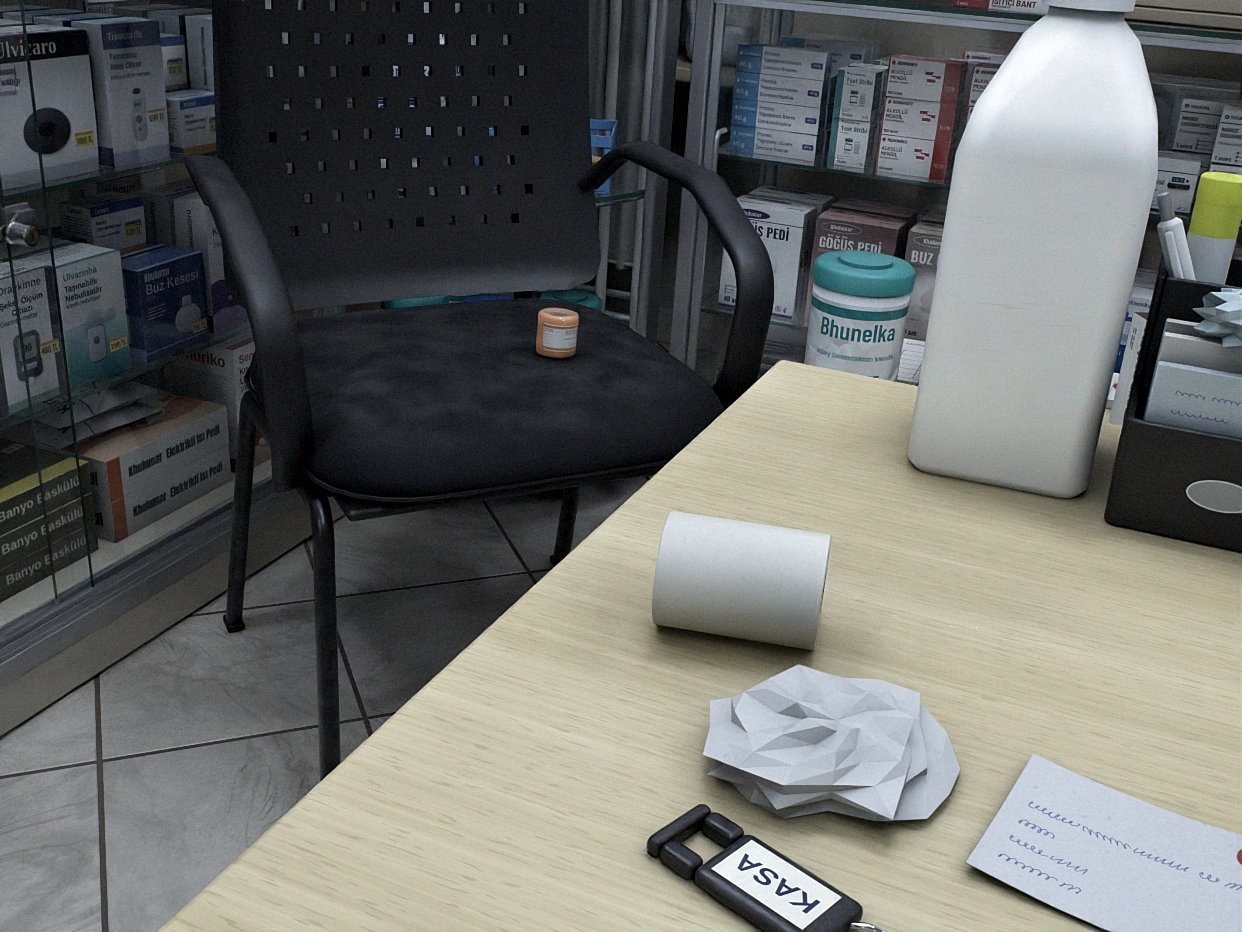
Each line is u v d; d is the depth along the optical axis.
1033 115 0.541
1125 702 0.441
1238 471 0.539
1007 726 0.424
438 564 2.059
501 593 1.987
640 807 0.376
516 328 1.604
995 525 0.563
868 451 0.630
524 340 1.564
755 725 0.387
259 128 1.573
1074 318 0.558
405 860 0.350
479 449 1.324
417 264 1.729
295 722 1.657
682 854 0.350
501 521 2.210
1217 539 0.552
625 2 2.439
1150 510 0.559
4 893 1.356
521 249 1.772
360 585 1.984
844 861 0.360
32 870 1.389
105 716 1.645
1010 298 0.564
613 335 1.615
